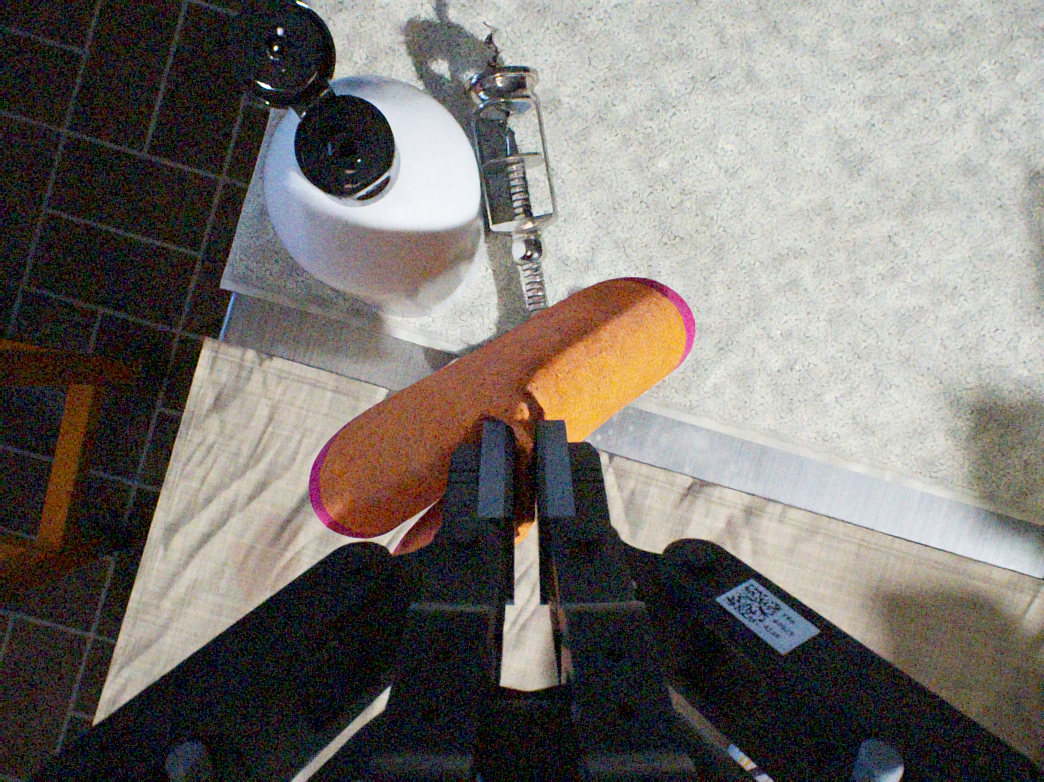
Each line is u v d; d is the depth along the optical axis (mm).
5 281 1289
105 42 1281
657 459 382
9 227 1287
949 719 101
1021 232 376
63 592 1303
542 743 100
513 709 105
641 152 374
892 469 379
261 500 379
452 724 96
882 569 382
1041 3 373
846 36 373
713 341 376
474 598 121
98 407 1111
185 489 378
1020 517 380
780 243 376
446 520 146
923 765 95
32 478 1298
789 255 376
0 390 1293
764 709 116
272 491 379
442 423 185
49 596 1303
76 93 1282
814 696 106
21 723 1308
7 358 883
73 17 1279
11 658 1305
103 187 1286
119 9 1279
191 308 1293
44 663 1306
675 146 373
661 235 375
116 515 1300
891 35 373
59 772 96
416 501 219
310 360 379
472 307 374
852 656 110
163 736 101
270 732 114
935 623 383
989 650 384
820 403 378
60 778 95
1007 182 375
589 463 161
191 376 1295
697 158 374
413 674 103
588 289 255
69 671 1306
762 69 373
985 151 374
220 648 114
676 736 94
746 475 382
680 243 375
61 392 1294
